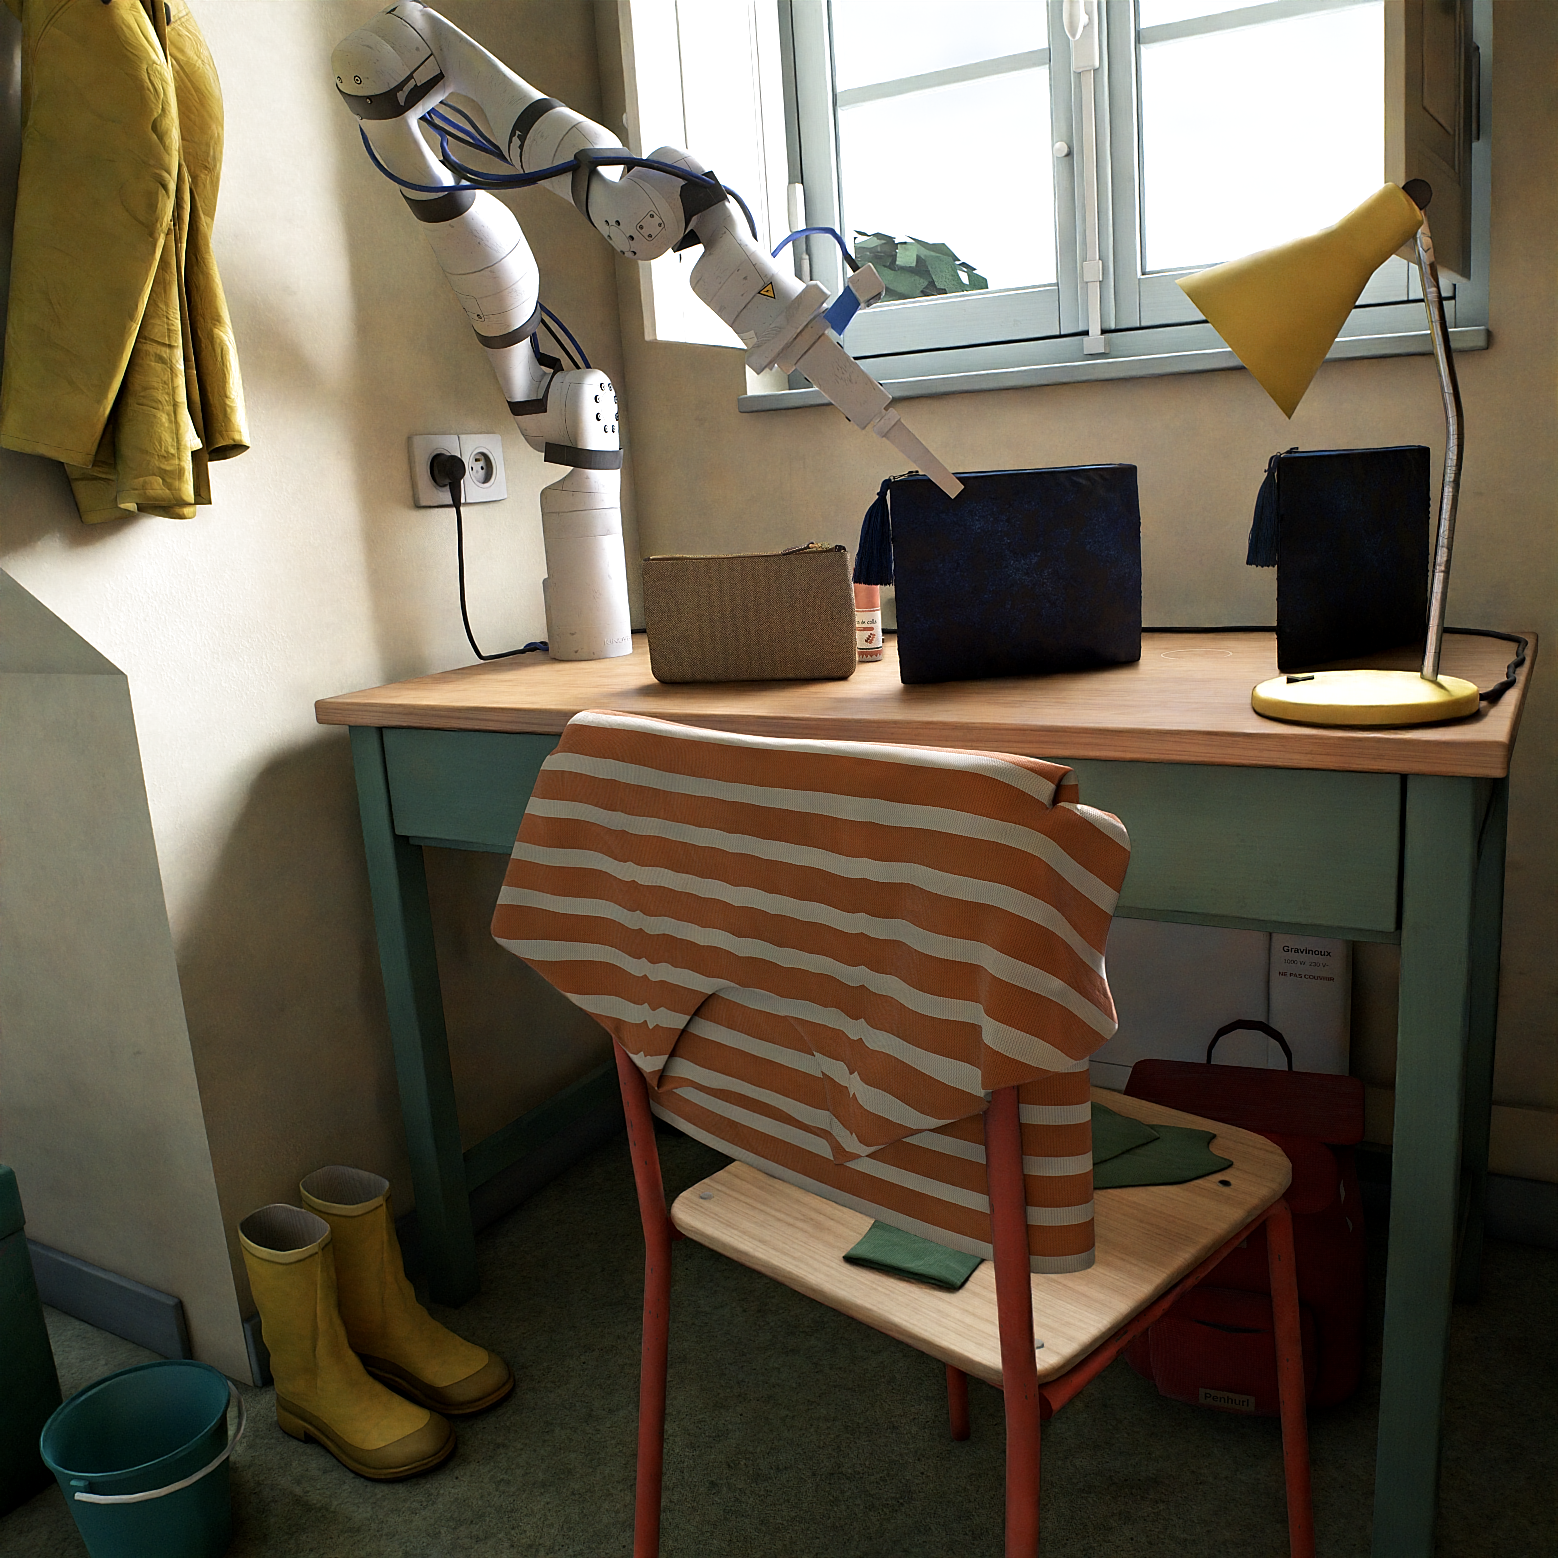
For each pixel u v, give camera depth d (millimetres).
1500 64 1350
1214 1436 1303
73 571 1254
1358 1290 1300
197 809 1384
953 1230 772
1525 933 1519
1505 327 1401
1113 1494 1239
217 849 1407
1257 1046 1623
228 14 1357
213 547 1384
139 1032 1431
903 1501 1250
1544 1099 1546
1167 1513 1211
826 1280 874
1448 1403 1319
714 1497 1272
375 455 1562
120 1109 1483
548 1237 1744
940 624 1264
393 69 1241
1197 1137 1013
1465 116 1397
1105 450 1637
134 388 1166
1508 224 1379
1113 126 1654
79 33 1100
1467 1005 976
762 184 1784
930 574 1256
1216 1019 1641
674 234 1192
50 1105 1558
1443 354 955
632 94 1512
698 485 1930
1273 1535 1174
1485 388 1423
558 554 1605
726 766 763
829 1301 862
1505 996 1544
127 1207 1522
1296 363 959
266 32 1398
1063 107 1678
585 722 872
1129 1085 1365
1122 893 1077
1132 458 1624
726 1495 1273
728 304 1199
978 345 1824
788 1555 1195
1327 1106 1290
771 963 772
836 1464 1305
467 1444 1365
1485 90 1453
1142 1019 1689
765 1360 1470
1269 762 972
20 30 1176
